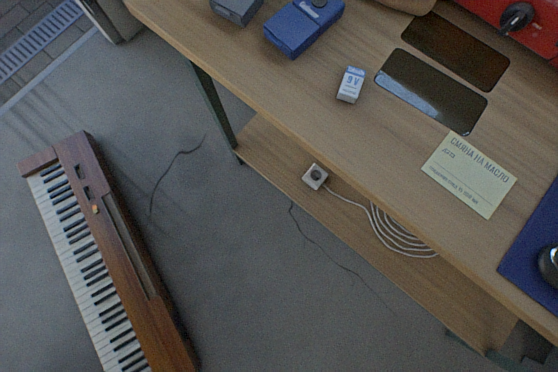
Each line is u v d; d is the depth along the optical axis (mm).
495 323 914
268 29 376
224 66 390
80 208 1115
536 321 322
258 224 1196
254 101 380
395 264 953
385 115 374
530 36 367
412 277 944
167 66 1356
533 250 334
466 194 351
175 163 1253
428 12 408
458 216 346
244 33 401
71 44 1383
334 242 1181
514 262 331
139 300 1042
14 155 1260
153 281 1056
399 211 347
